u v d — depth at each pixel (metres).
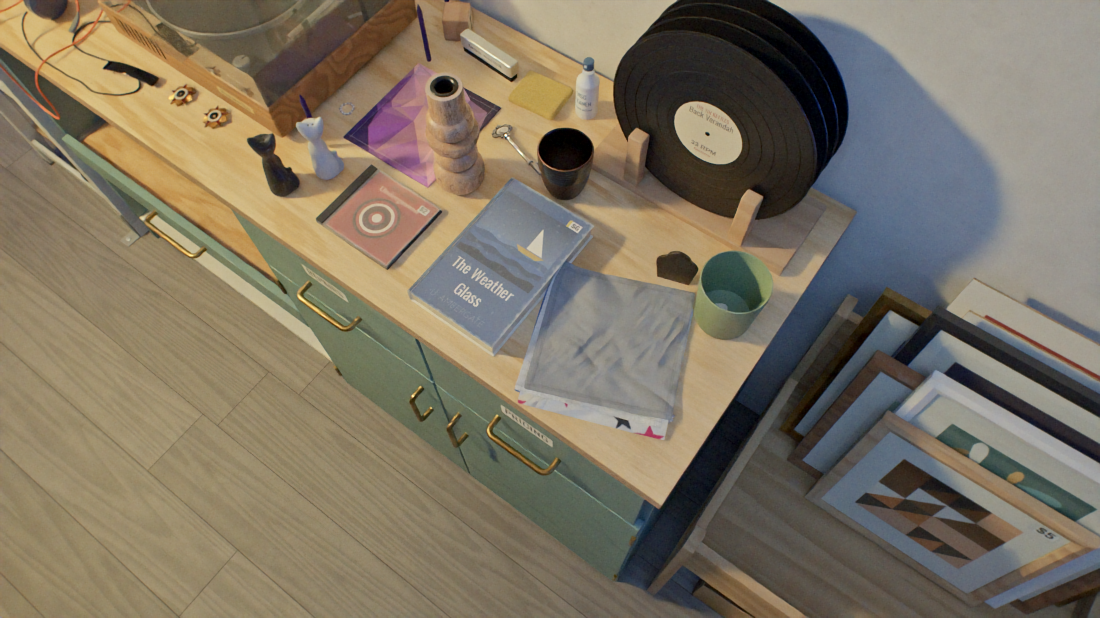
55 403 1.947
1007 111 0.893
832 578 1.347
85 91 1.273
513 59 1.238
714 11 0.924
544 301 1.078
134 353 2.006
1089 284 1.005
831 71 0.918
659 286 1.088
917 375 1.124
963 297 1.078
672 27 0.945
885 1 0.884
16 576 1.760
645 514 1.117
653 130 1.066
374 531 1.791
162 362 1.993
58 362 1.998
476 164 1.130
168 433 1.906
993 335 1.084
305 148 1.212
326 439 1.892
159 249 2.148
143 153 1.770
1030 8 0.793
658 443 0.988
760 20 0.893
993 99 0.893
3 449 1.895
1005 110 0.894
